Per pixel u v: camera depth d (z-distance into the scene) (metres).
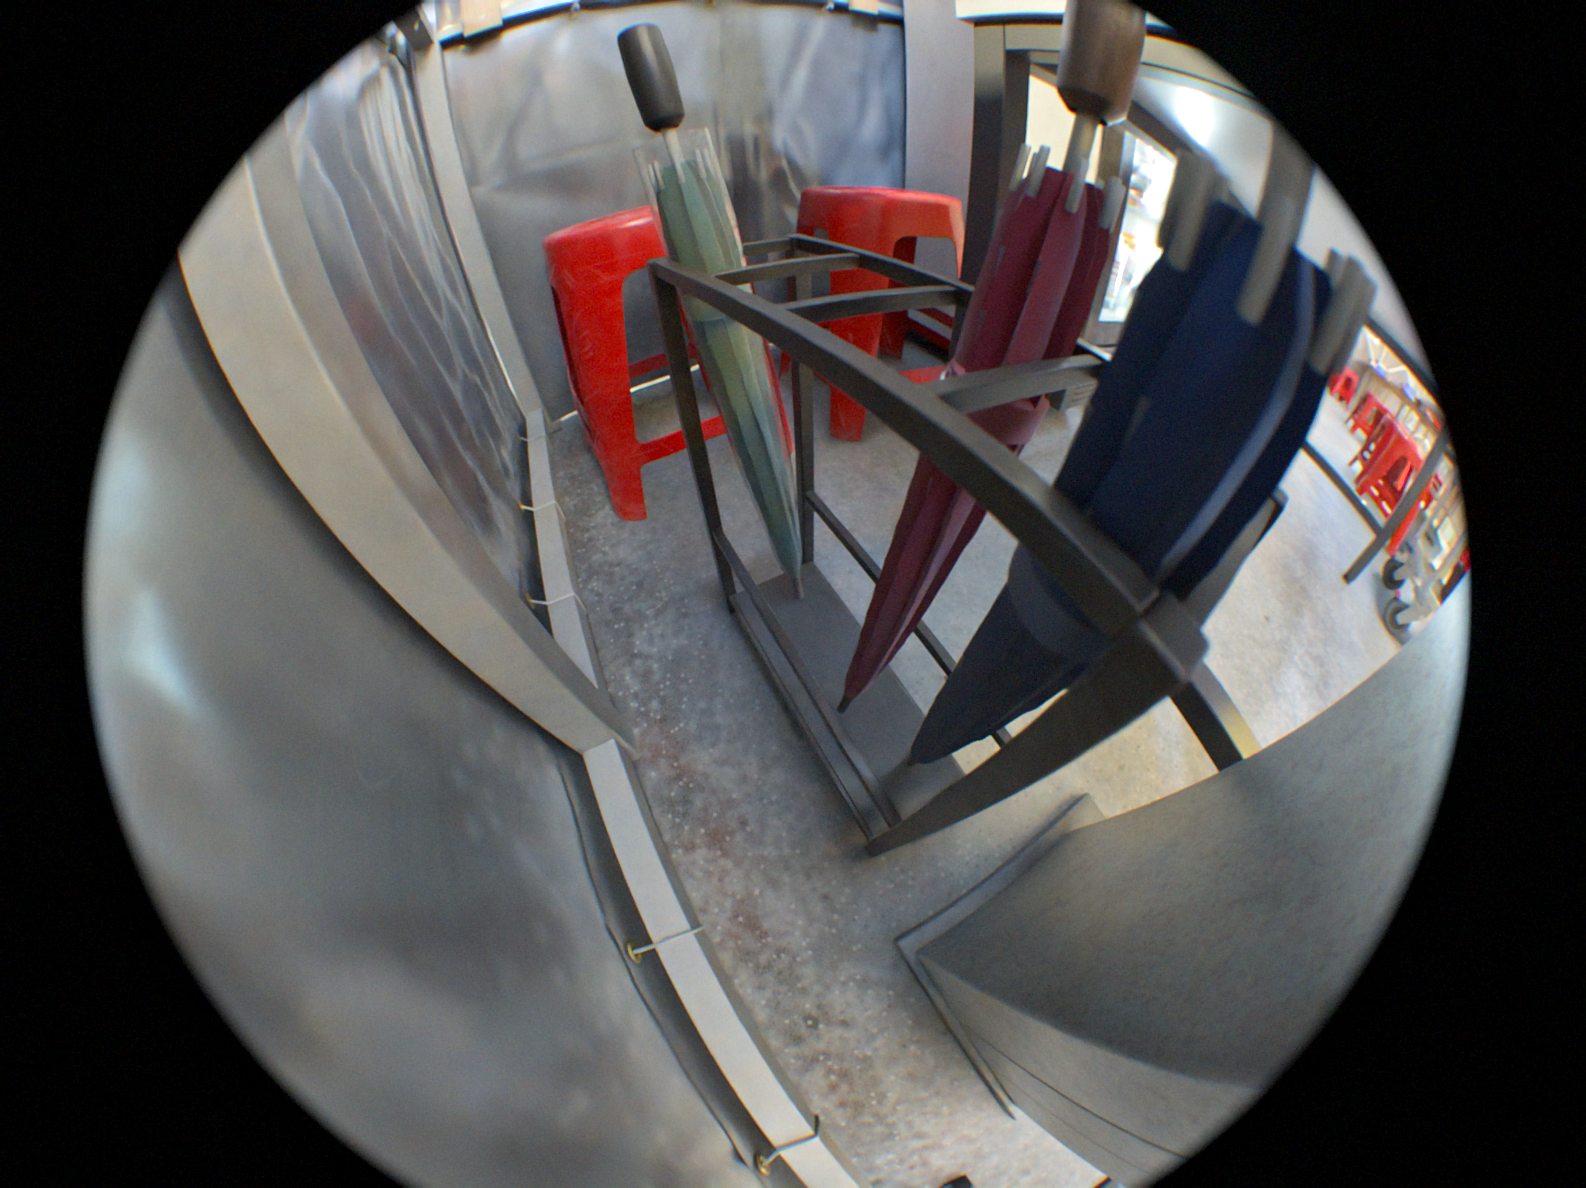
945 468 0.102
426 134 0.313
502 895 0.189
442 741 0.207
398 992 0.079
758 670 0.551
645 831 0.368
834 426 0.814
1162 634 0.060
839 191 0.510
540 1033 0.133
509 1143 0.060
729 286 0.179
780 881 0.403
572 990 0.184
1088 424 0.073
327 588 0.144
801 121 0.620
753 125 0.605
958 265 0.601
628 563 0.669
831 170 0.752
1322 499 0.734
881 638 0.316
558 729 0.368
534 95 0.368
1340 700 0.097
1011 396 0.123
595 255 0.421
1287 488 0.754
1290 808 0.090
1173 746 0.428
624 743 0.446
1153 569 0.069
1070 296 0.112
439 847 0.161
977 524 0.208
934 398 0.104
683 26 0.344
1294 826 0.079
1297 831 0.075
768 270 0.216
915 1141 0.202
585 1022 0.171
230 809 0.053
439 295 0.423
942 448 0.100
